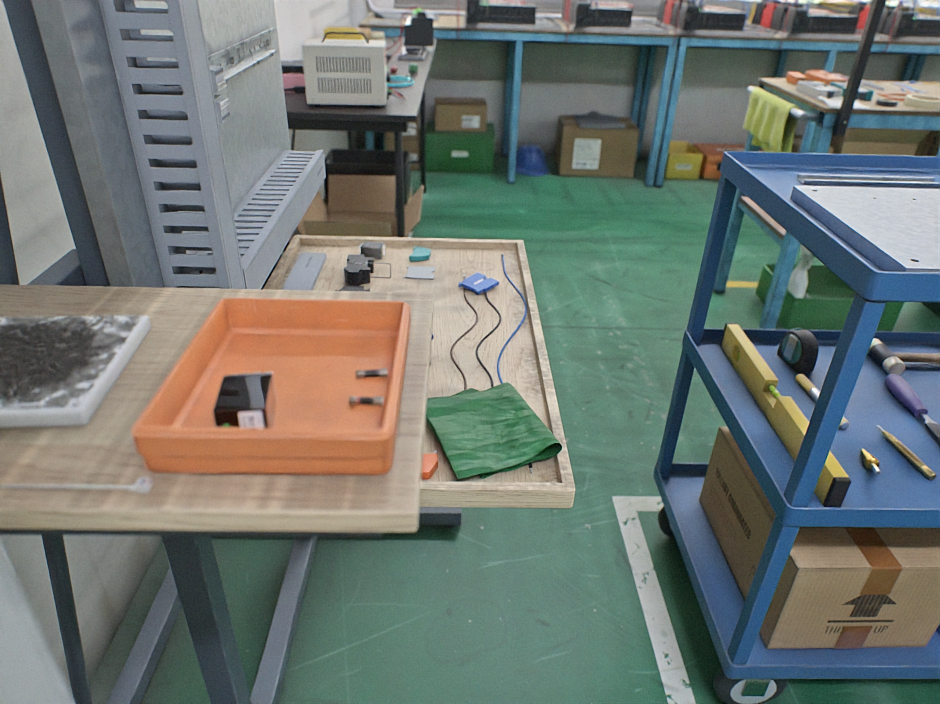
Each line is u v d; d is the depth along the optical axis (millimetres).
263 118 952
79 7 487
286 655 1239
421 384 435
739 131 4349
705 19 3455
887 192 993
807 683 1262
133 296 528
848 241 864
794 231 903
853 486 984
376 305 468
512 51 4024
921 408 1127
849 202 947
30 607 1040
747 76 4176
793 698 1235
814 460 868
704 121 4313
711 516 1377
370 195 2706
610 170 3998
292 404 404
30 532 360
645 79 4122
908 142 3942
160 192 590
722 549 1322
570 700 1219
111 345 442
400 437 388
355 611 1367
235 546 1503
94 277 615
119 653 1271
